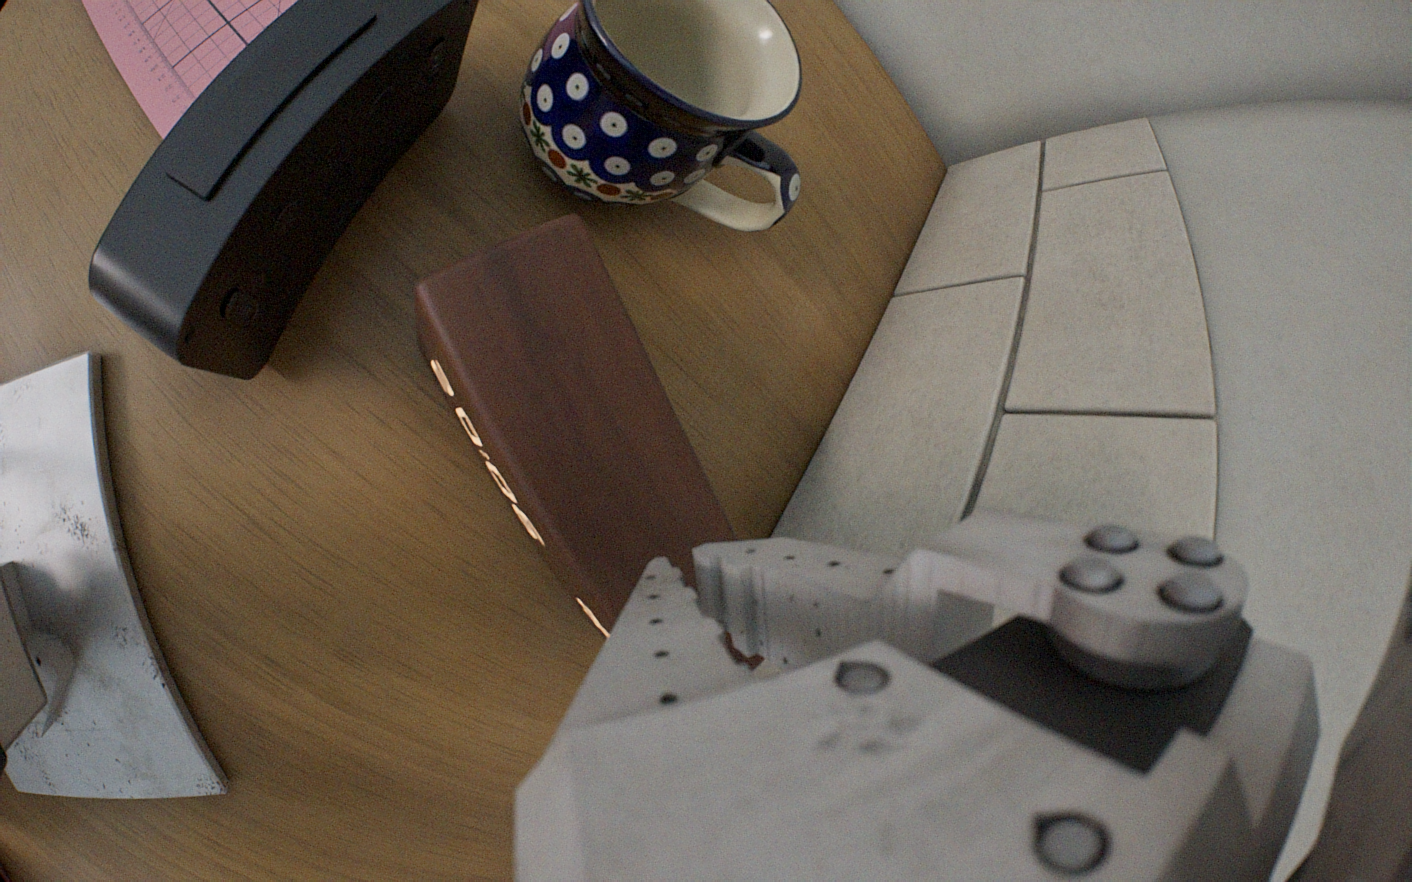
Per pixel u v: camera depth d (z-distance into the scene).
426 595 0.146
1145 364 0.139
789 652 0.074
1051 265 0.206
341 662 0.124
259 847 0.083
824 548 0.081
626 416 0.105
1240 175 0.129
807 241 0.250
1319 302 0.079
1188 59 0.144
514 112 0.152
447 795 0.144
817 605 0.065
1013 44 0.236
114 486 0.068
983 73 0.274
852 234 0.274
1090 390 0.154
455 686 0.151
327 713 0.118
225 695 0.092
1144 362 0.139
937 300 0.258
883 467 0.214
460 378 0.084
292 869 0.090
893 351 0.260
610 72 0.096
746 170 0.223
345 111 0.071
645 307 0.195
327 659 0.121
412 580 0.143
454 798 0.145
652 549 0.110
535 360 0.092
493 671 0.160
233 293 0.068
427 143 0.133
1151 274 0.153
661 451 0.111
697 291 0.210
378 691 0.132
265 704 0.102
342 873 0.105
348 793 0.117
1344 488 0.057
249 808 0.086
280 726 0.105
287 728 0.106
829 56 0.263
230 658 0.096
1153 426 0.125
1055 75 0.236
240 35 0.068
